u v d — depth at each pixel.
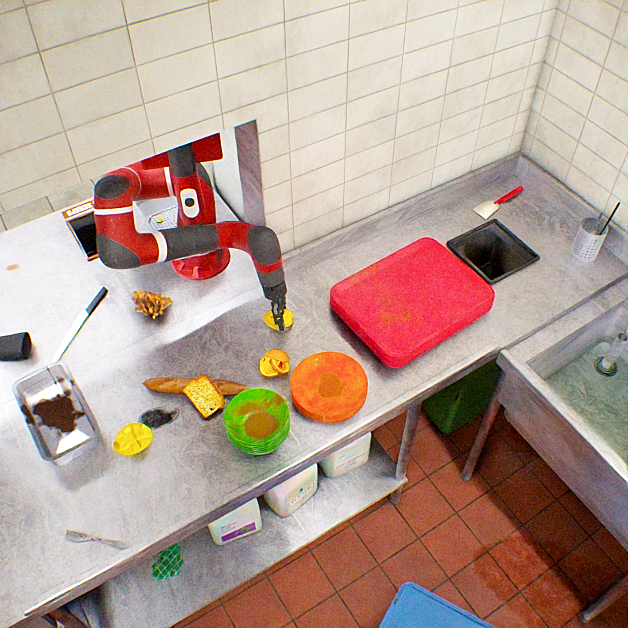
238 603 2.407
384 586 2.456
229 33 1.526
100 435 1.847
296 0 1.566
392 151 2.152
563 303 2.190
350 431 1.841
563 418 1.913
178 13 1.419
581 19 2.054
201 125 1.661
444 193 2.442
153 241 1.779
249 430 1.797
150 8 1.375
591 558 2.521
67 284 2.222
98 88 1.432
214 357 2.031
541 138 2.449
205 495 1.735
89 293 2.197
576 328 2.153
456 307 2.095
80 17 1.302
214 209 2.154
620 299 2.239
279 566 2.503
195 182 2.013
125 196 1.692
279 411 1.806
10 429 1.852
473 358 2.009
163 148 1.642
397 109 2.030
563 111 2.297
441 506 2.670
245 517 2.217
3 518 1.675
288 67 1.691
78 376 1.977
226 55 1.563
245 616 2.376
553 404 1.934
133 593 2.207
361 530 2.602
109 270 2.267
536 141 2.479
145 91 1.505
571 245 2.373
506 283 2.246
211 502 1.699
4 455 1.797
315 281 2.242
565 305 2.184
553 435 2.001
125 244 1.707
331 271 2.273
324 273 2.267
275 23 1.578
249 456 1.813
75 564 1.603
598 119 2.177
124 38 1.388
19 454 1.800
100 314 2.137
